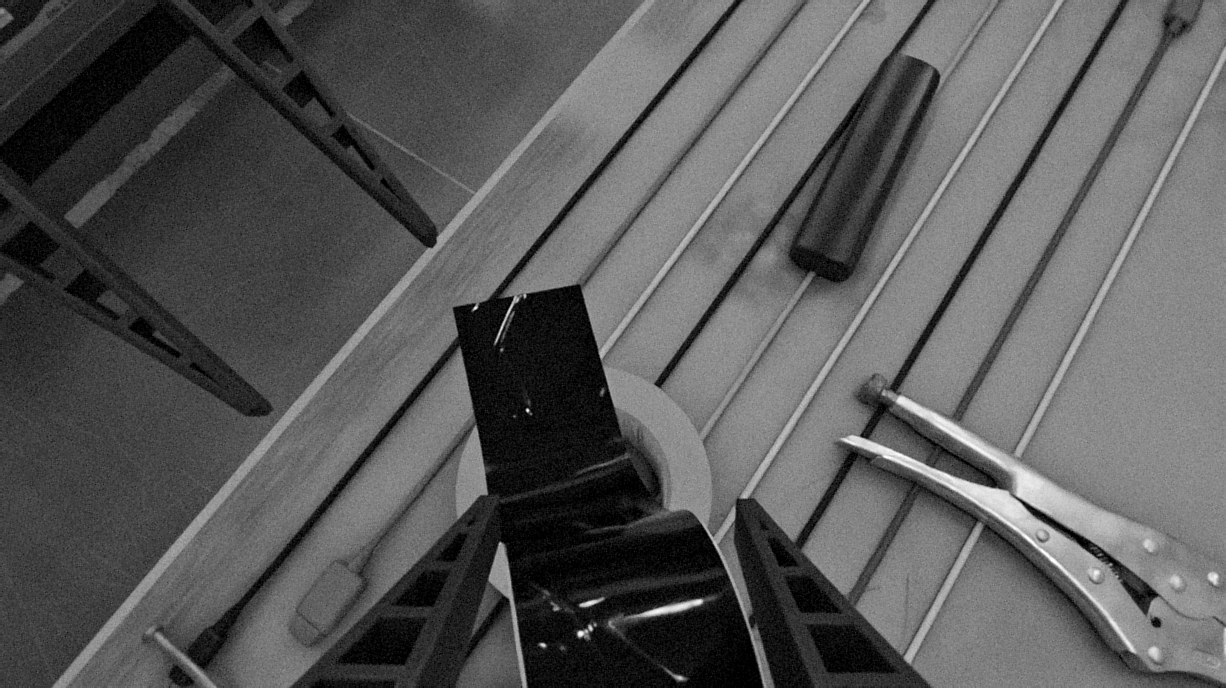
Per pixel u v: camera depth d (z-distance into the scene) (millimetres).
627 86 480
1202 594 352
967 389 406
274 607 377
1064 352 412
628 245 441
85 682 367
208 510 395
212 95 1550
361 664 101
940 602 366
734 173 452
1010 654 361
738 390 410
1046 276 428
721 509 388
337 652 96
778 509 387
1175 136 458
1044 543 362
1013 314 416
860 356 414
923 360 413
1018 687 356
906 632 366
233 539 389
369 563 383
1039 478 372
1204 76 472
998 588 371
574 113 474
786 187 452
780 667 109
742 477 393
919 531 382
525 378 216
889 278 430
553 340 222
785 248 438
